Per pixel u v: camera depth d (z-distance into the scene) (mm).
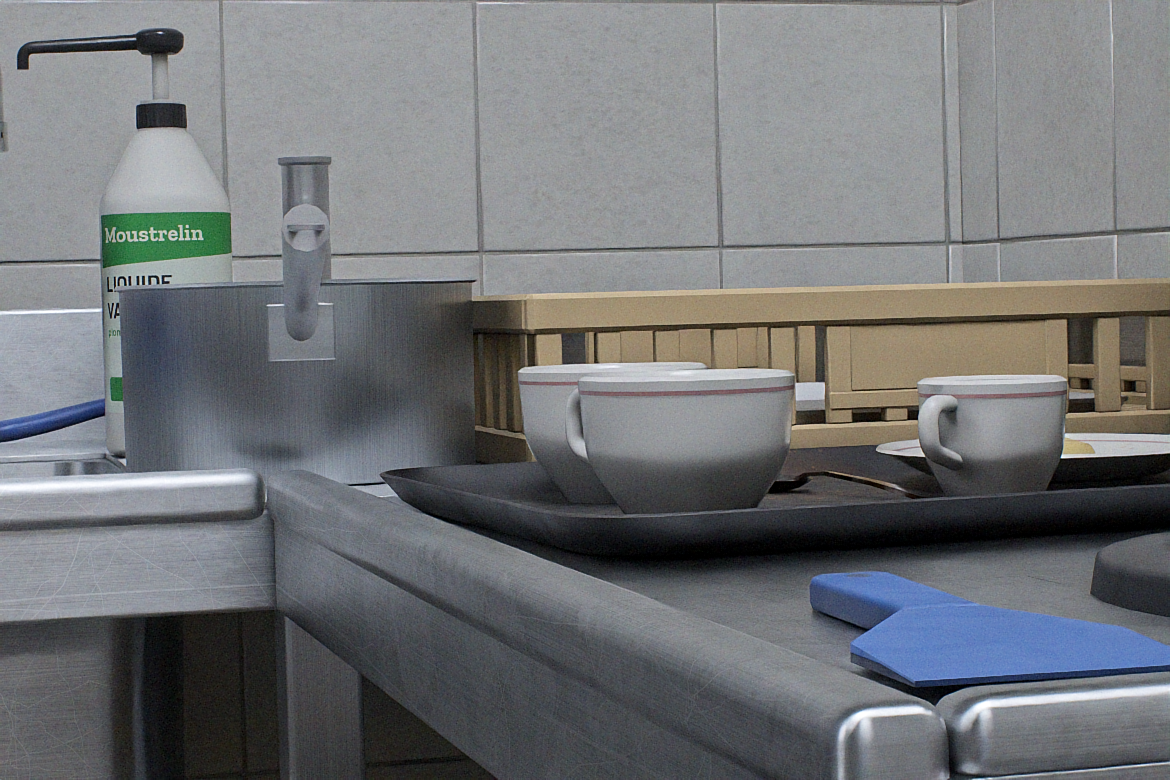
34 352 1858
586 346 1867
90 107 1896
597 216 2007
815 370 1915
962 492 1010
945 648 621
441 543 842
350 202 1952
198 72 1917
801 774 499
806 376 1913
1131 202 1805
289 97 1937
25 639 1278
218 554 1224
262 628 1943
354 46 1950
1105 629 643
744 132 2038
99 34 1896
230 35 1923
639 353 1876
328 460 1310
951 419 1002
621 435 967
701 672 562
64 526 1202
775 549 927
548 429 1108
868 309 1398
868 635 639
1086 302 1436
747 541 916
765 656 550
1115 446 1217
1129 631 640
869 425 1401
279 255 1939
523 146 1988
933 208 2085
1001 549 912
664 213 2022
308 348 1301
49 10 1885
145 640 1302
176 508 1214
